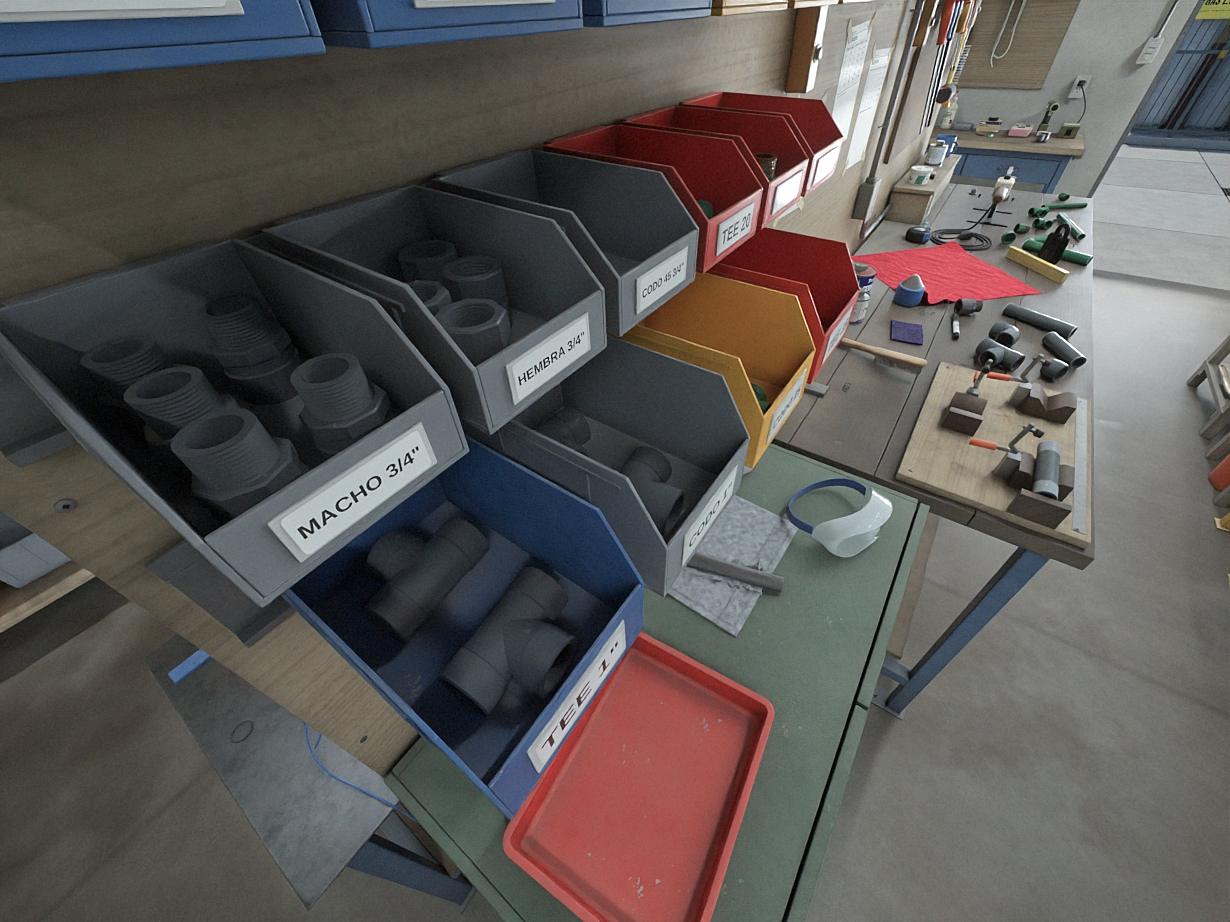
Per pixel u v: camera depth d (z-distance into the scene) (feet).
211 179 0.861
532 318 1.111
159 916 3.816
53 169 0.715
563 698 0.943
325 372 0.703
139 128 0.770
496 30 0.584
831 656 2.149
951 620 5.340
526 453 1.285
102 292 0.755
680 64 1.827
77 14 0.332
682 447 1.633
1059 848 3.908
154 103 0.773
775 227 3.322
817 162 1.730
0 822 4.314
